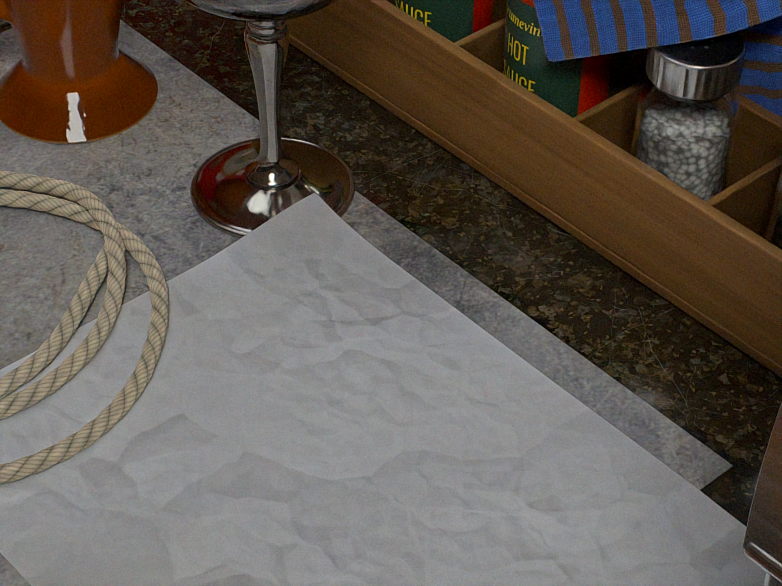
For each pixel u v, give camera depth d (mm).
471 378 739
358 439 713
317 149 847
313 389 733
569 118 780
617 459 707
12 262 790
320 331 759
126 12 939
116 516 682
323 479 697
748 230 726
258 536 676
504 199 828
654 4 742
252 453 707
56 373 729
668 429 720
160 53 910
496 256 798
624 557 670
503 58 821
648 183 753
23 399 719
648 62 755
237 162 834
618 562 669
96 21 830
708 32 735
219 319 764
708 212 734
